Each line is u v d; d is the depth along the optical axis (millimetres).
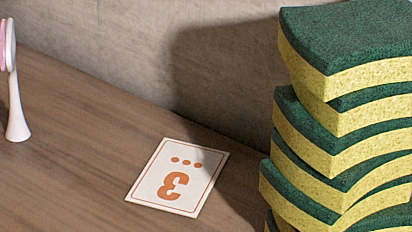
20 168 734
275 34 715
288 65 567
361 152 577
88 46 851
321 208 587
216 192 721
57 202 702
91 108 806
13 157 745
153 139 773
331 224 586
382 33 553
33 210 694
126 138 773
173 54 791
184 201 707
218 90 779
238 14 728
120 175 732
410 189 630
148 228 683
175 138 776
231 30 740
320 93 540
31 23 885
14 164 737
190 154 756
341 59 530
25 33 898
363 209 616
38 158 745
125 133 778
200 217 696
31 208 695
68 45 868
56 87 830
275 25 711
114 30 821
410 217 626
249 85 756
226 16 736
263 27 719
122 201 707
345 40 545
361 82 549
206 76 780
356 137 565
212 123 802
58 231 676
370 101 557
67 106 807
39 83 834
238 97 769
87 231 678
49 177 726
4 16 905
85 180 725
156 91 825
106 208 699
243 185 729
